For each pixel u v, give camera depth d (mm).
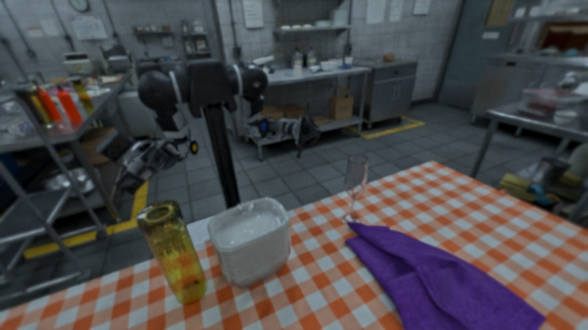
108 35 5234
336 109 3096
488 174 2315
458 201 789
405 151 2816
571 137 1073
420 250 620
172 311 519
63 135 1533
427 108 4181
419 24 3598
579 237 638
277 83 2391
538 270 561
